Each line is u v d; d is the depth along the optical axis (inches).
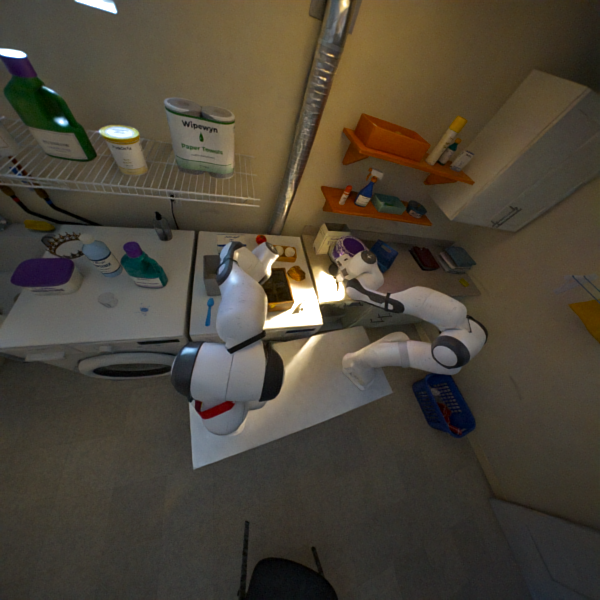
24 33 22.22
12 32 21.97
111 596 37.82
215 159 29.54
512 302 64.14
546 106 33.20
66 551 39.28
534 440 58.64
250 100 32.38
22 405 49.24
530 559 55.22
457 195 48.86
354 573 48.88
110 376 44.92
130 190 41.07
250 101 32.49
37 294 31.28
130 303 35.32
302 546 49.36
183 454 53.28
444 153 41.57
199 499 49.29
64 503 42.72
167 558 42.57
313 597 34.32
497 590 53.66
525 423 60.78
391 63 31.15
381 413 73.78
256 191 47.27
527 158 38.14
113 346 33.60
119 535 42.49
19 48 23.05
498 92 37.00
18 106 20.70
